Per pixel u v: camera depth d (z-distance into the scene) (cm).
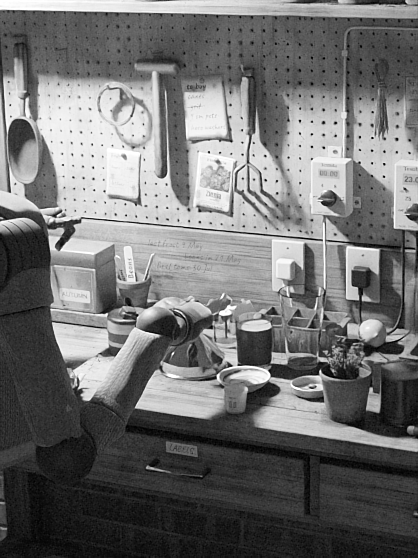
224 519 305.9
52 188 295.3
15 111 293.7
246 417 228.4
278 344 257.3
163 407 233.5
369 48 257.0
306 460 225.5
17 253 197.9
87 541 324.1
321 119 265.0
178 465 234.8
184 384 243.5
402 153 260.1
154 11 260.0
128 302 258.6
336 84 265.8
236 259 280.2
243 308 270.9
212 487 233.2
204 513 308.0
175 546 313.7
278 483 227.4
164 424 232.2
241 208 277.7
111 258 285.2
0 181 299.1
